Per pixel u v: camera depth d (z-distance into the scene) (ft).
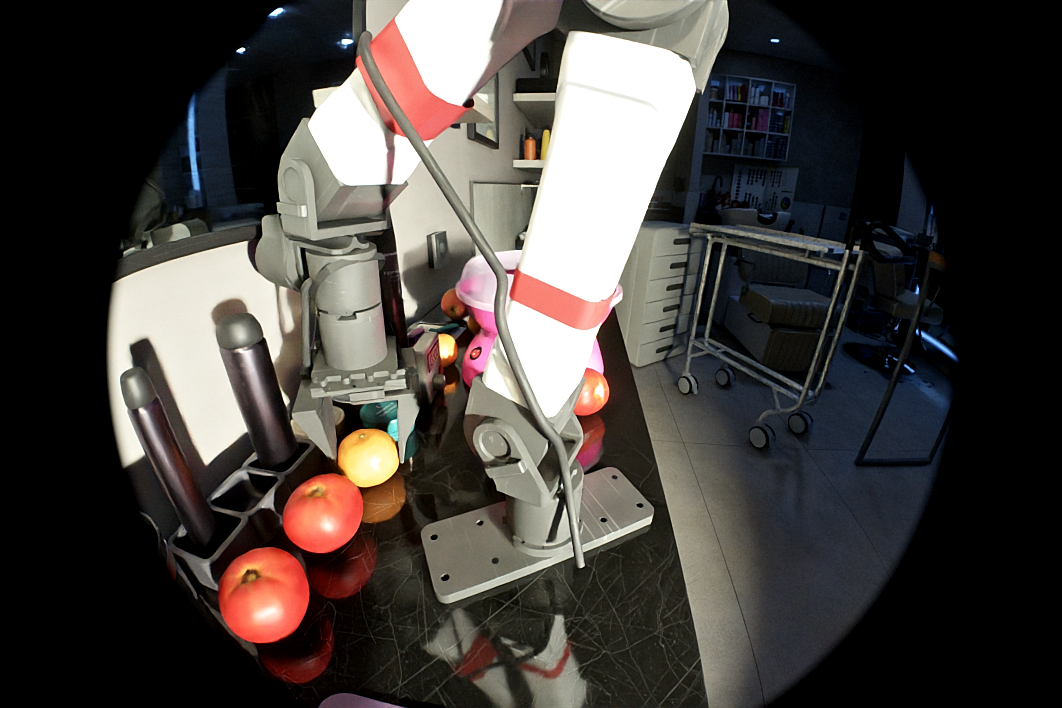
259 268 1.044
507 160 5.653
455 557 0.920
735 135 11.602
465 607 0.831
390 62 0.633
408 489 1.176
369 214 0.976
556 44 11.631
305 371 1.139
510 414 0.787
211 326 1.099
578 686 0.675
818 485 4.639
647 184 0.576
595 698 0.652
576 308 0.659
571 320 0.672
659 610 0.824
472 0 0.529
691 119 11.000
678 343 8.288
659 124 0.498
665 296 7.427
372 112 0.690
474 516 1.044
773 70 10.990
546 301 0.680
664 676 0.685
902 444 5.318
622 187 0.554
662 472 4.970
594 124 0.529
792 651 2.727
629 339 7.721
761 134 11.532
